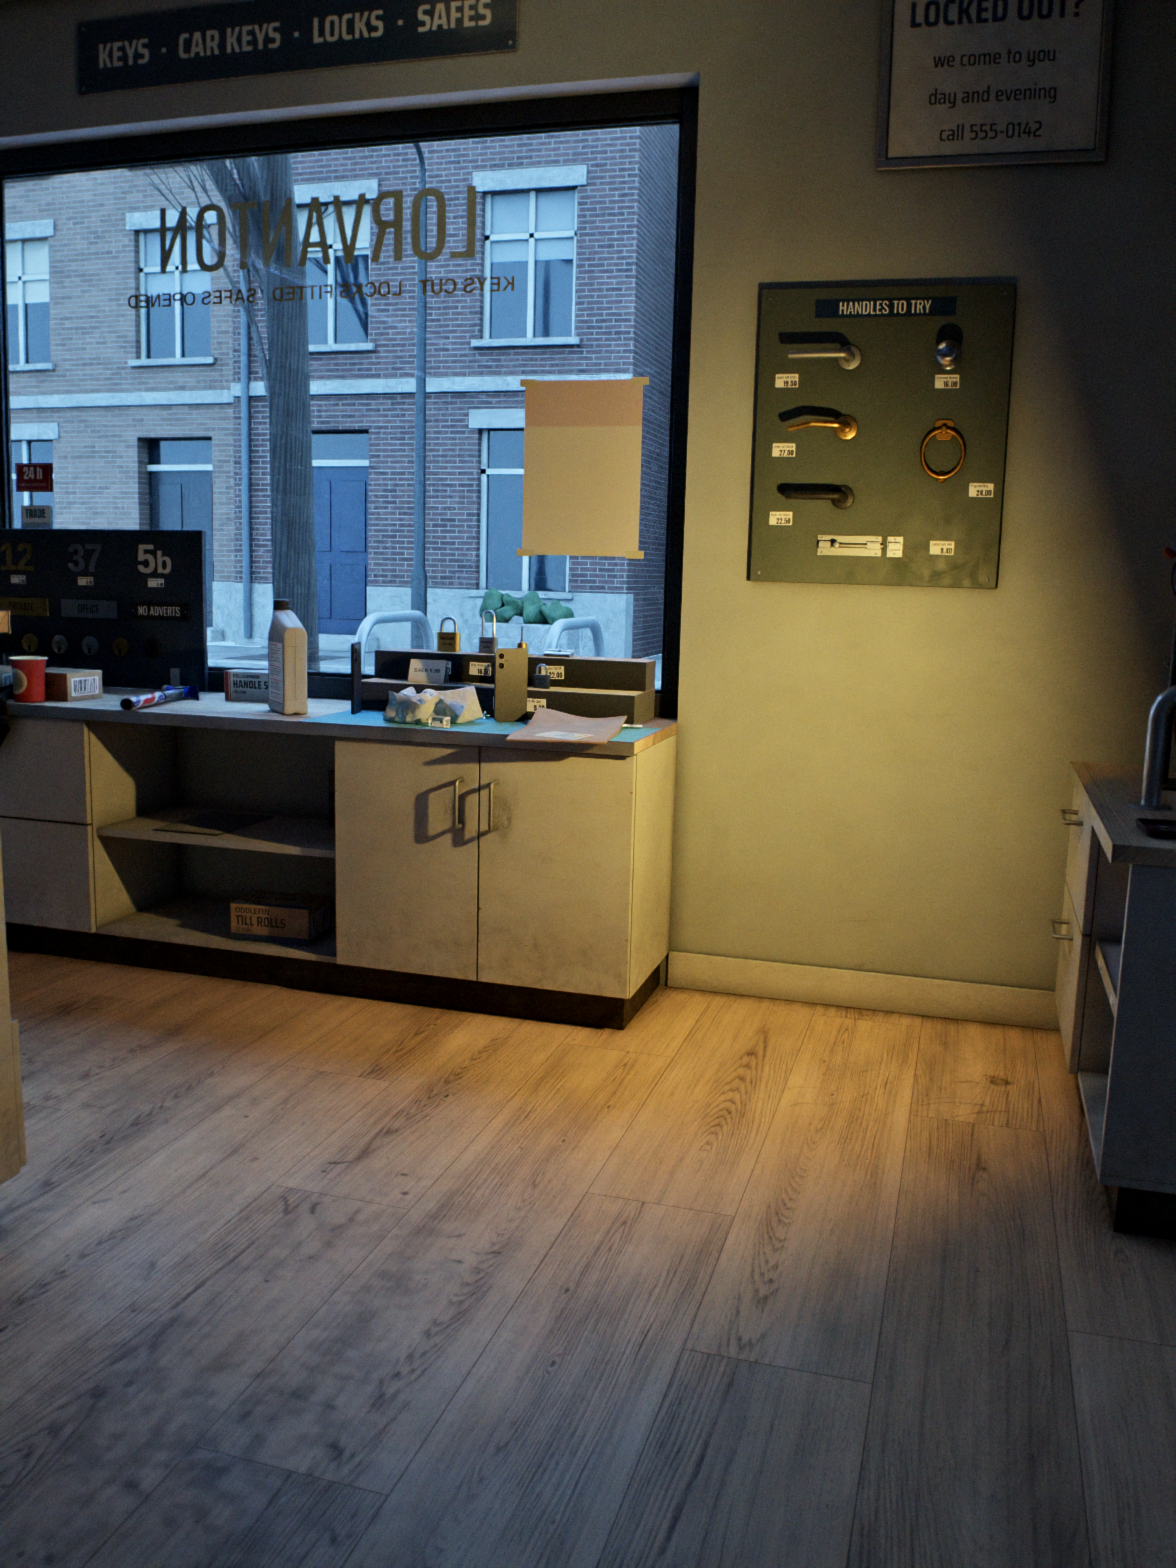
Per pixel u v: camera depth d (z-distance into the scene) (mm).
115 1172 2106
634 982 2823
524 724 2925
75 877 3137
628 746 2676
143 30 3175
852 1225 2002
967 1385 1600
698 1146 2271
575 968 2797
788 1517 1364
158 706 3112
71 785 3101
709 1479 1422
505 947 2837
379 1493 1385
